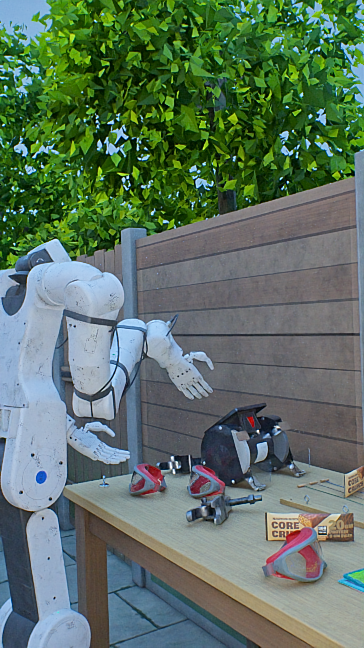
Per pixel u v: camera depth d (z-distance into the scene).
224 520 1.460
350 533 1.293
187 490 1.734
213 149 6.103
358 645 0.882
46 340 1.458
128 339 1.633
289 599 1.035
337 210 1.903
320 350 1.982
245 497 1.513
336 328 1.920
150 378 2.955
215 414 2.497
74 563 3.387
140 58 5.135
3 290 1.516
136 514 1.528
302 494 1.657
